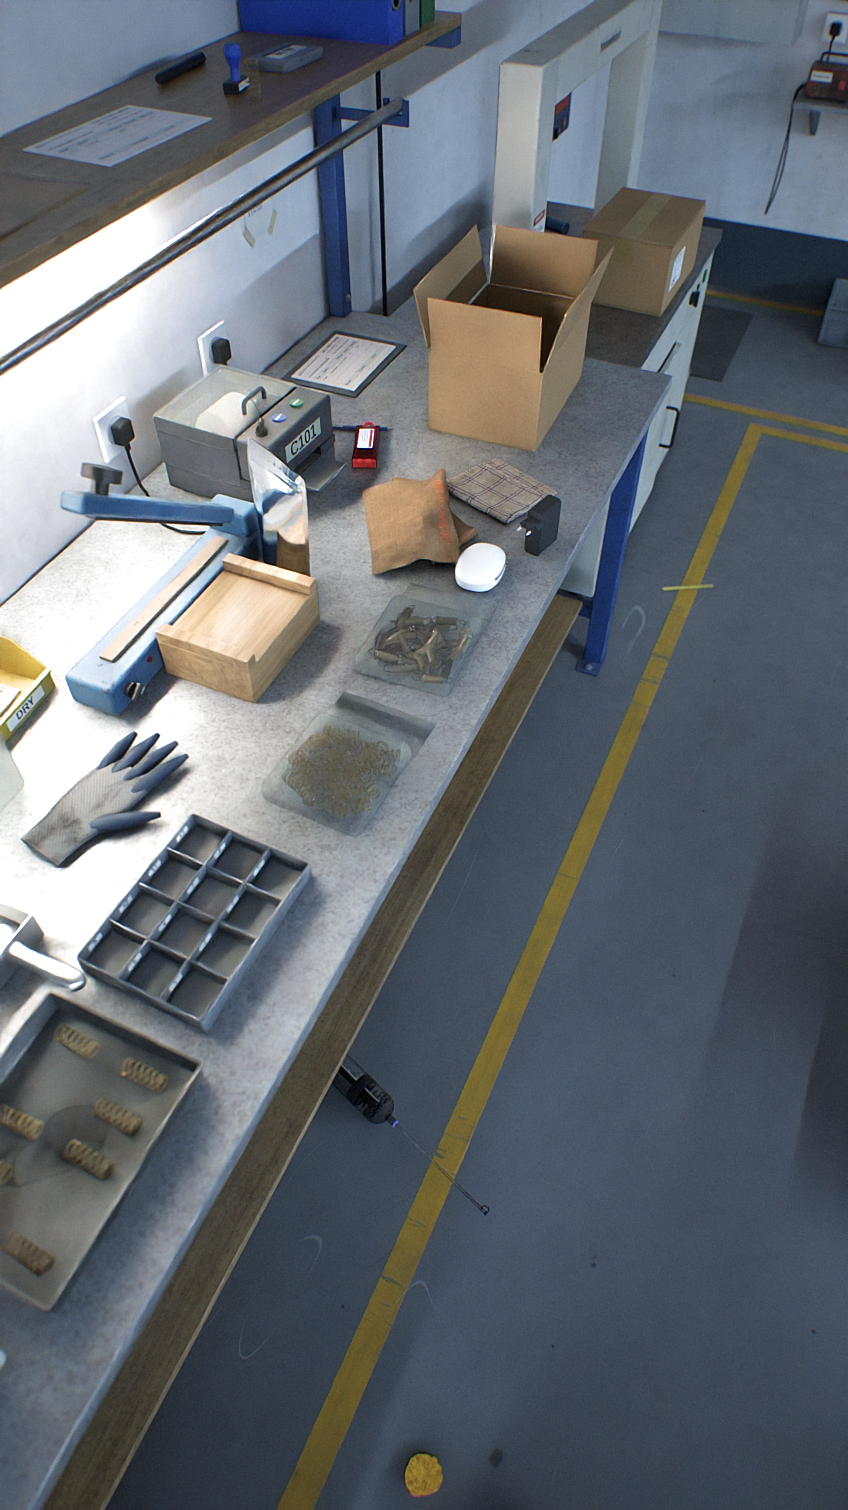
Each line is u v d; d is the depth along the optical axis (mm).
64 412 1539
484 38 2486
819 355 3713
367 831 1236
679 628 2672
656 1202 1684
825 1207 1674
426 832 1974
